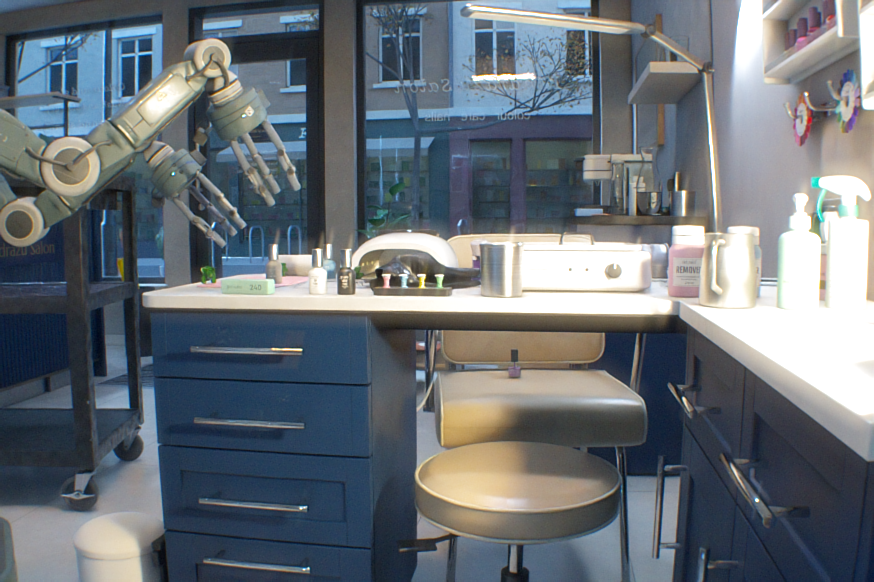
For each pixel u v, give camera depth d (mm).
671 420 2536
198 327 1306
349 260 1267
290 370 1285
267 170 1455
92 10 5228
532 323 1436
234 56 5102
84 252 2167
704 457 987
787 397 604
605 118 4719
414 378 1701
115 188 2471
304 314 1271
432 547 1236
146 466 2702
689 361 1117
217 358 1305
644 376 2537
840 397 499
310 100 5044
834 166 1319
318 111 5044
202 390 1316
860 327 828
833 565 505
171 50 5154
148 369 4519
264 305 1257
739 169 2045
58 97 4817
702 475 995
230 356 1301
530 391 1812
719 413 898
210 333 1303
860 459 471
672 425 2537
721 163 2268
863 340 734
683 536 1108
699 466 1017
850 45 1181
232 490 1334
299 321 1273
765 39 1530
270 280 1283
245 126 1333
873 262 1149
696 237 1186
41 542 1996
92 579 1411
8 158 1130
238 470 1320
